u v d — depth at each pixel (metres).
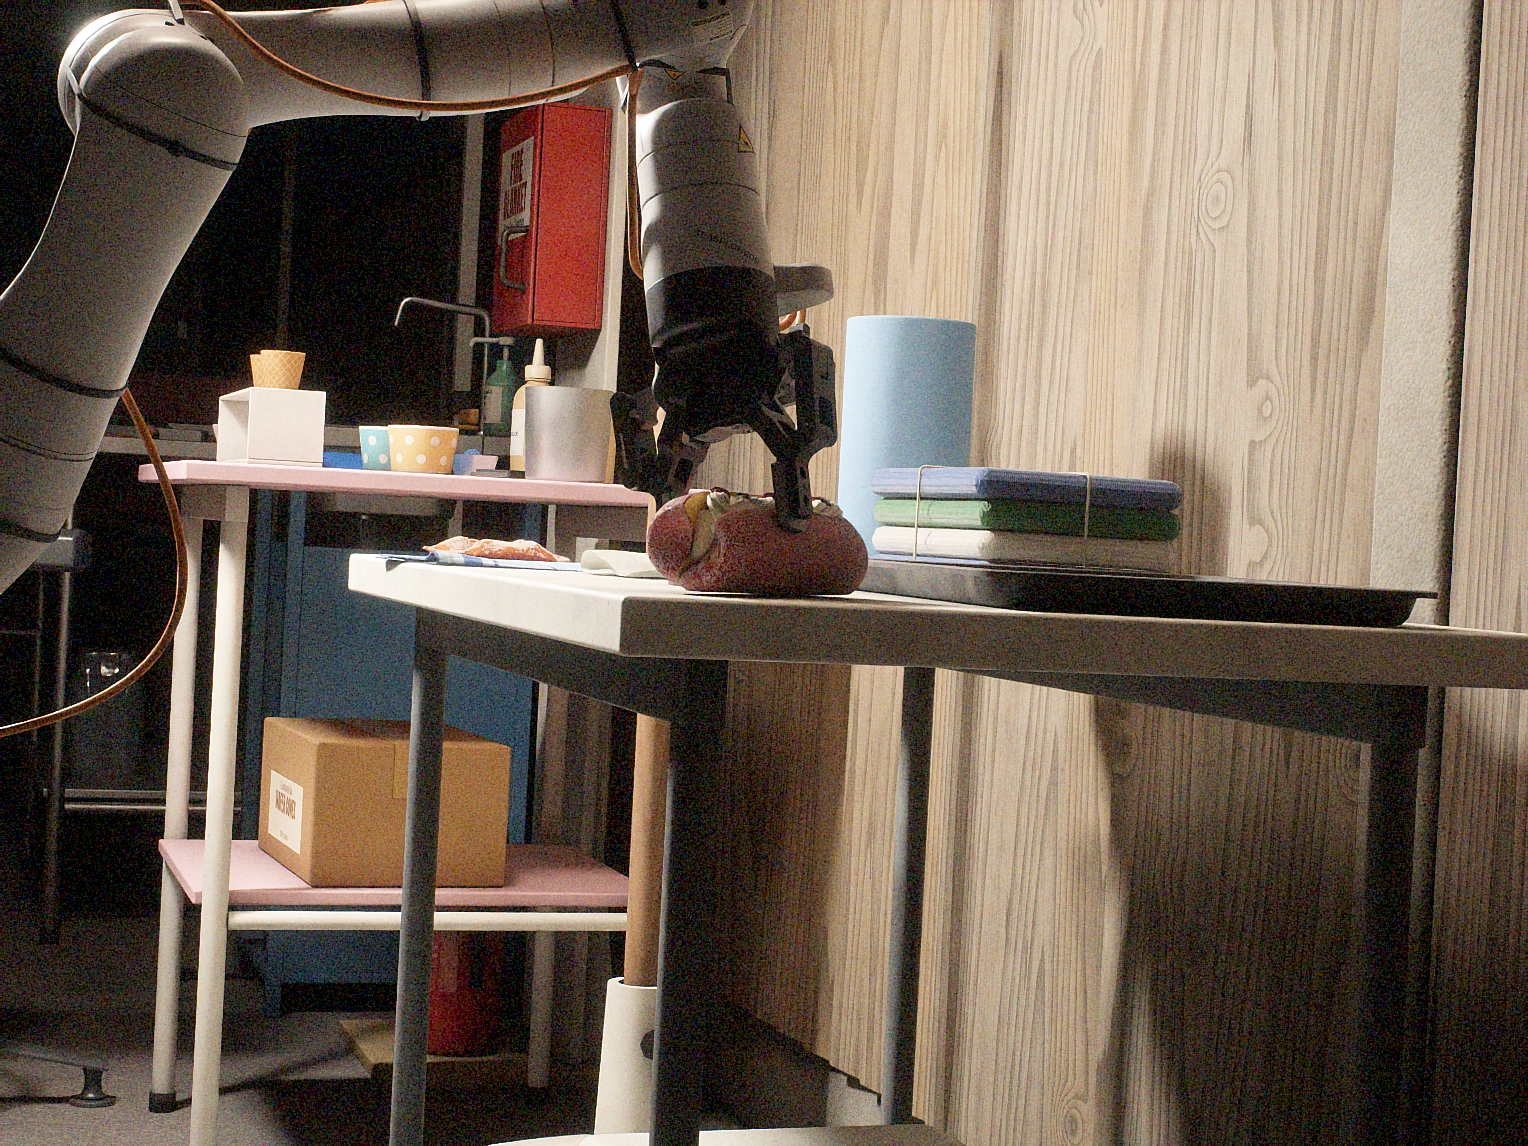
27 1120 3.198
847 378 2.268
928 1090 2.723
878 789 2.906
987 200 2.687
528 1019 3.815
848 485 2.257
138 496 5.825
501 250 3.564
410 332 5.901
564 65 1.507
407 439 2.877
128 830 6.042
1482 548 1.811
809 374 1.461
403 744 2.934
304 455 2.828
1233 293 2.176
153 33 1.404
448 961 3.581
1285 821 2.041
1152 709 2.284
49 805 4.456
